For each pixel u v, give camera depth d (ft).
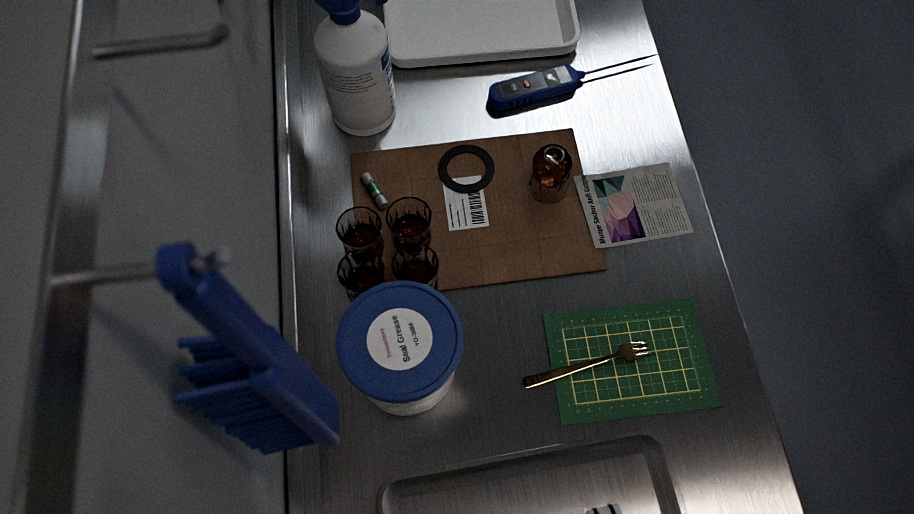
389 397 2.508
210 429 1.736
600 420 2.785
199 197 1.877
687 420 2.789
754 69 7.207
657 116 3.387
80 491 1.093
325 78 3.085
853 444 5.654
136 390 1.340
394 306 2.657
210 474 1.695
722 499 2.665
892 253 6.337
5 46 1.037
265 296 2.497
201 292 1.145
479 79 3.495
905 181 6.640
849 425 5.716
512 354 2.911
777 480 2.690
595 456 2.720
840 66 7.205
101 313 1.236
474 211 3.177
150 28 1.661
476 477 2.690
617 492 2.676
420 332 2.612
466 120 3.395
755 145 6.831
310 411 1.683
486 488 2.690
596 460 2.726
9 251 0.984
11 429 0.938
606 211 3.176
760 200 6.581
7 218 0.989
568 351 2.903
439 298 2.660
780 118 6.955
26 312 1.007
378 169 3.277
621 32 3.604
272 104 3.078
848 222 6.472
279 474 2.381
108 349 1.246
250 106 2.634
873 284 6.217
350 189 3.248
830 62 7.228
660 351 2.897
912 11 7.489
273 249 2.729
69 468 1.036
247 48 2.707
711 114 6.988
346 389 2.862
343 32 2.893
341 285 3.051
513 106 3.408
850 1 7.560
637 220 3.156
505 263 3.069
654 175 3.250
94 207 1.220
